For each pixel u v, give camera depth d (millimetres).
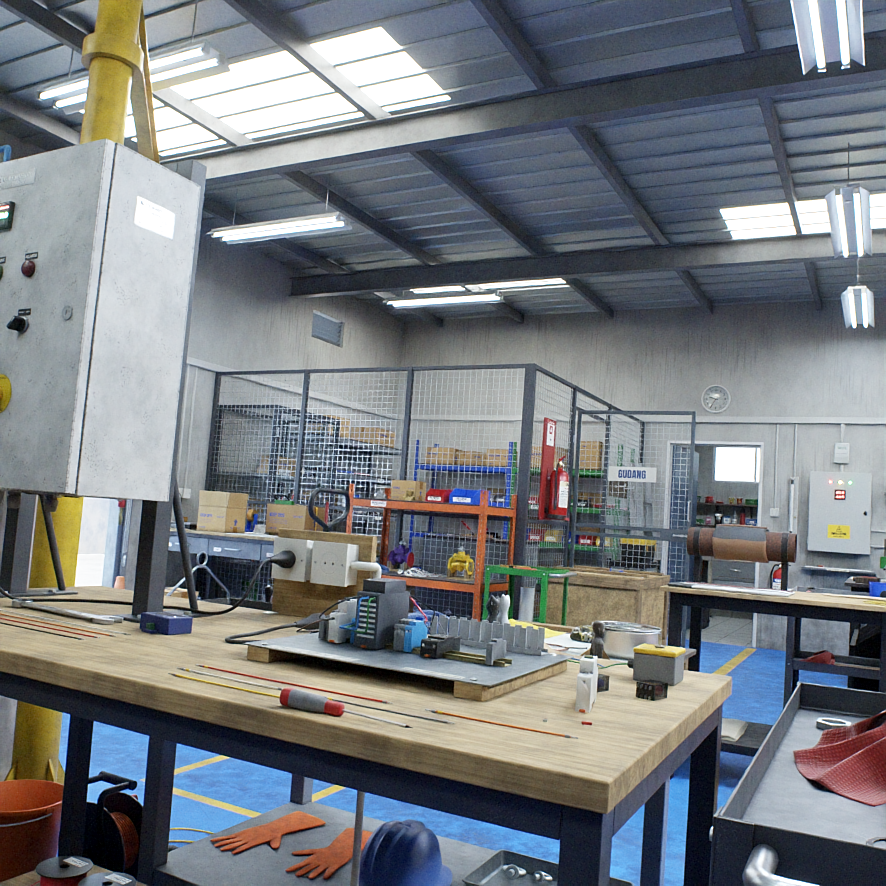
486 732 893
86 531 14966
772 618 8409
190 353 7519
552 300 9345
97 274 1381
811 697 1391
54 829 2211
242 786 3209
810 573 8209
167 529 1568
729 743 3598
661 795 2023
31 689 1135
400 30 4334
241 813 2922
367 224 7003
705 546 4083
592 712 1026
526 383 6349
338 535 1722
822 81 3924
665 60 4433
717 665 7107
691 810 1311
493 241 7495
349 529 6266
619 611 5742
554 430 6733
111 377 1409
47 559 2633
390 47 4556
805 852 666
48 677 1093
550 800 767
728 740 3650
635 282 8410
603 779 751
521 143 5504
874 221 6482
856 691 1361
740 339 8860
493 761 797
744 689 6041
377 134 5117
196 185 1573
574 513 7111
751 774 865
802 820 821
